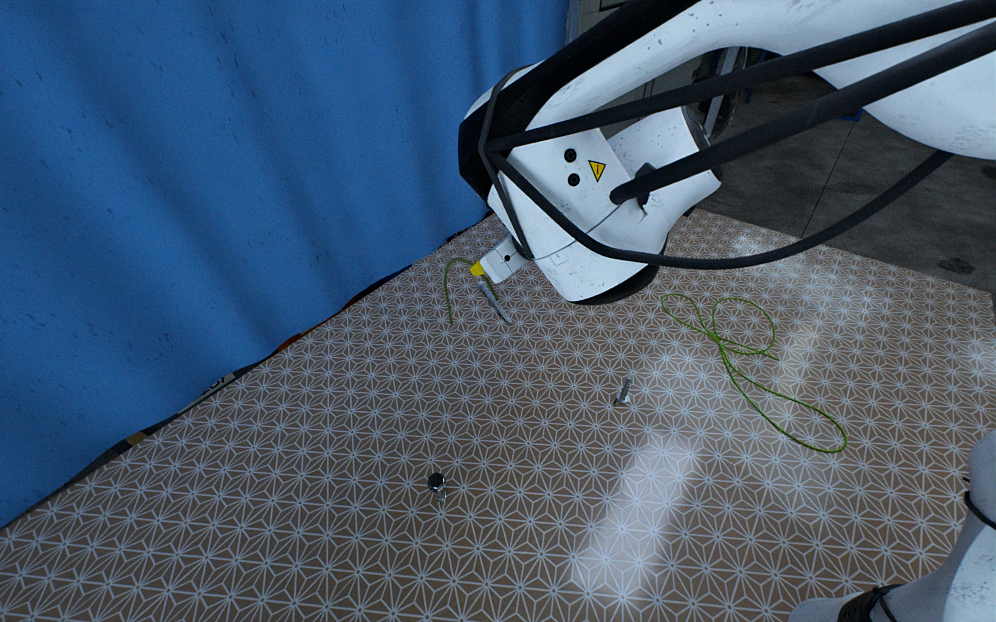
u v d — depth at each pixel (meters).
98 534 0.588
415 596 0.522
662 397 0.735
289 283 0.808
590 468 0.640
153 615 0.514
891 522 0.571
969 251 2.482
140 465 0.665
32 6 0.429
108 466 0.665
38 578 0.548
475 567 0.544
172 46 0.529
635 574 0.533
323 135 0.746
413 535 0.575
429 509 0.601
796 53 0.134
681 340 0.836
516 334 0.862
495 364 0.802
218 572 0.548
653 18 0.179
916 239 2.592
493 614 0.505
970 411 0.696
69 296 0.554
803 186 3.164
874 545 0.550
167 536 0.583
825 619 0.445
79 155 0.508
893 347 0.806
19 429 0.577
